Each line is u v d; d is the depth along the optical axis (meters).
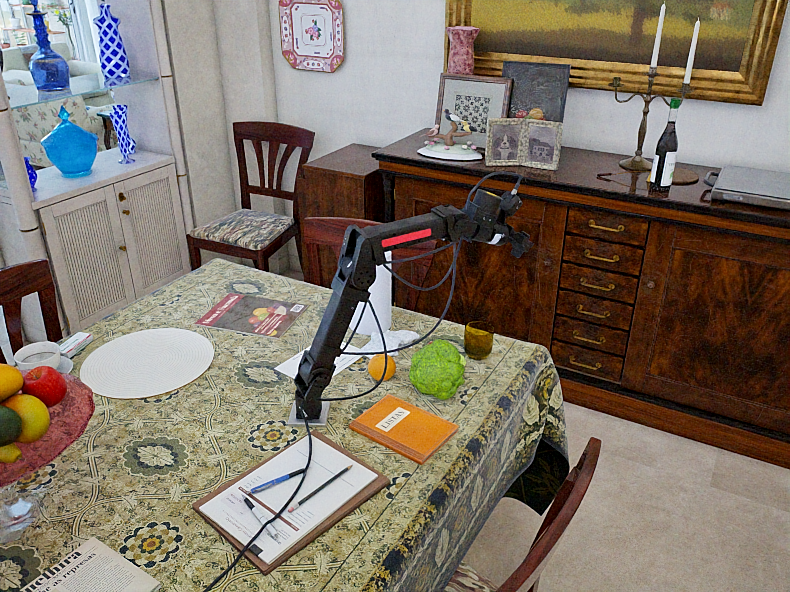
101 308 3.322
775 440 2.547
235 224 3.449
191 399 1.673
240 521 1.302
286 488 1.380
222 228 3.419
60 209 2.999
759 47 2.454
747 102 2.524
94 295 3.271
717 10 2.490
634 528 2.308
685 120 2.713
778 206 2.258
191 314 2.050
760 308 2.418
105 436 1.549
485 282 2.936
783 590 2.091
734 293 2.441
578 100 2.885
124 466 1.461
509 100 2.788
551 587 2.098
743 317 2.460
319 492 1.371
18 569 1.223
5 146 2.723
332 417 1.613
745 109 2.595
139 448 1.513
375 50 3.253
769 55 2.431
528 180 2.593
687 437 2.720
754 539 2.268
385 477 1.416
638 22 2.633
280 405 1.653
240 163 3.648
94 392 1.692
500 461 1.704
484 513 1.670
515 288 2.875
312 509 1.330
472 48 2.882
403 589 1.281
